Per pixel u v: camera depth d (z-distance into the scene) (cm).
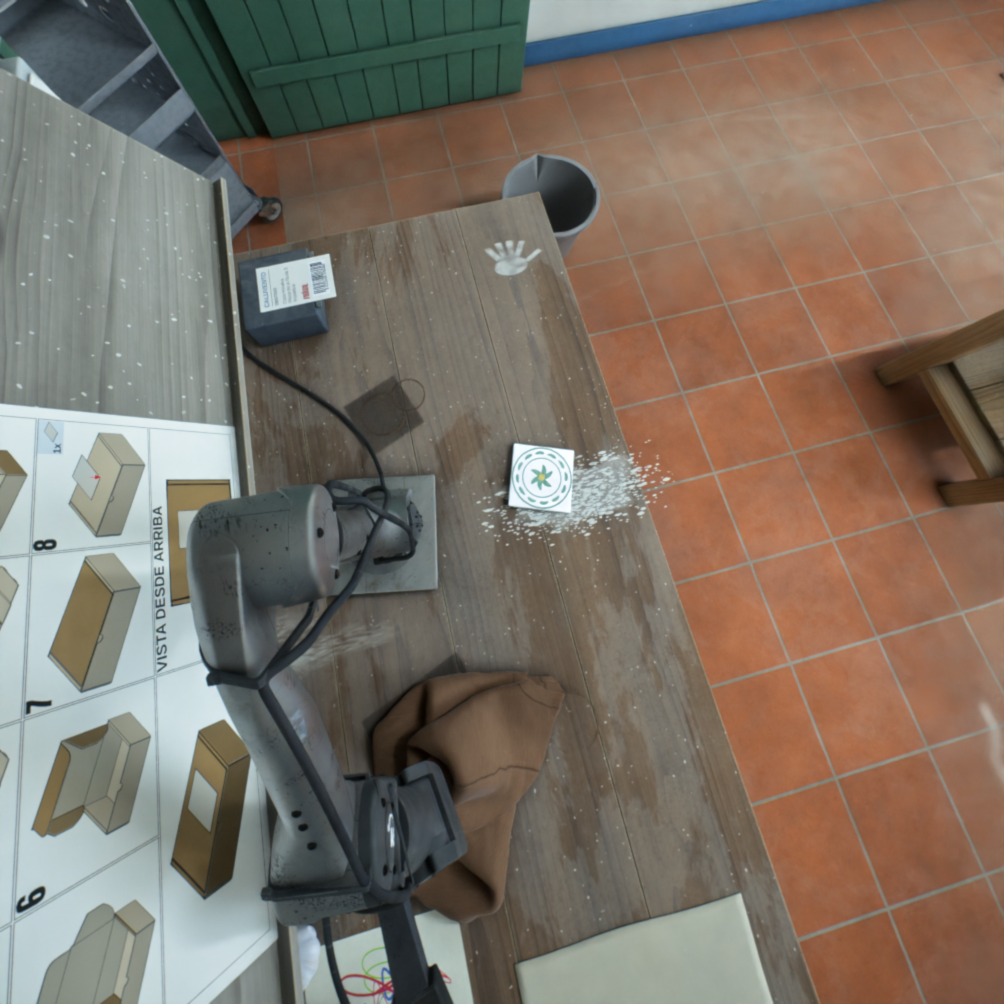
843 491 157.4
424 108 207.3
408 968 45.1
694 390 168.4
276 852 34.0
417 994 44.0
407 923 46.9
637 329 175.9
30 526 38.9
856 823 129.5
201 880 40.0
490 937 61.9
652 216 191.6
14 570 37.2
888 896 124.7
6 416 40.1
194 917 38.8
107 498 44.1
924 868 126.5
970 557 151.0
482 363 87.0
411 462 81.3
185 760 42.0
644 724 69.3
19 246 45.6
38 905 32.3
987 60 218.7
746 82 214.3
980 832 128.9
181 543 48.1
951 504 154.4
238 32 162.9
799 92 212.5
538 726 68.3
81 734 37.1
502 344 88.2
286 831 33.6
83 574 40.7
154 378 51.9
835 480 158.6
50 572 38.9
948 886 125.3
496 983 60.5
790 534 153.1
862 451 161.6
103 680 39.3
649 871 64.0
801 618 145.4
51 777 34.9
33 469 40.4
